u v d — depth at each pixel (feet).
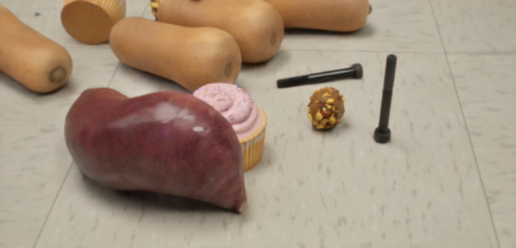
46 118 1.997
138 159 1.531
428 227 1.594
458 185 1.712
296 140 1.882
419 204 1.659
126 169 1.557
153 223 1.628
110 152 1.556
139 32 2.085
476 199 1.668
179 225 1.621
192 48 1.951
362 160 1.804
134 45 2.087
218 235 1.591
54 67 2.034
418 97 2.040
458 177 1.737
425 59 2.220
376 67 2.186
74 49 2.332
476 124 1.922
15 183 1.759
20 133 1.939
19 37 2.076
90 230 1.613
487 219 1.609
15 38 2.075
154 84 2.134
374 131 1.860
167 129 1.509
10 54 2.057
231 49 1.980
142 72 2.195
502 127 1.907
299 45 2.313
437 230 1.585
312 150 1.844
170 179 1.545
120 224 1.628
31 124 1.974
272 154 1.834
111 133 1.553
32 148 1.880
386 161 1.798
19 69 2.033
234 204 1.623
